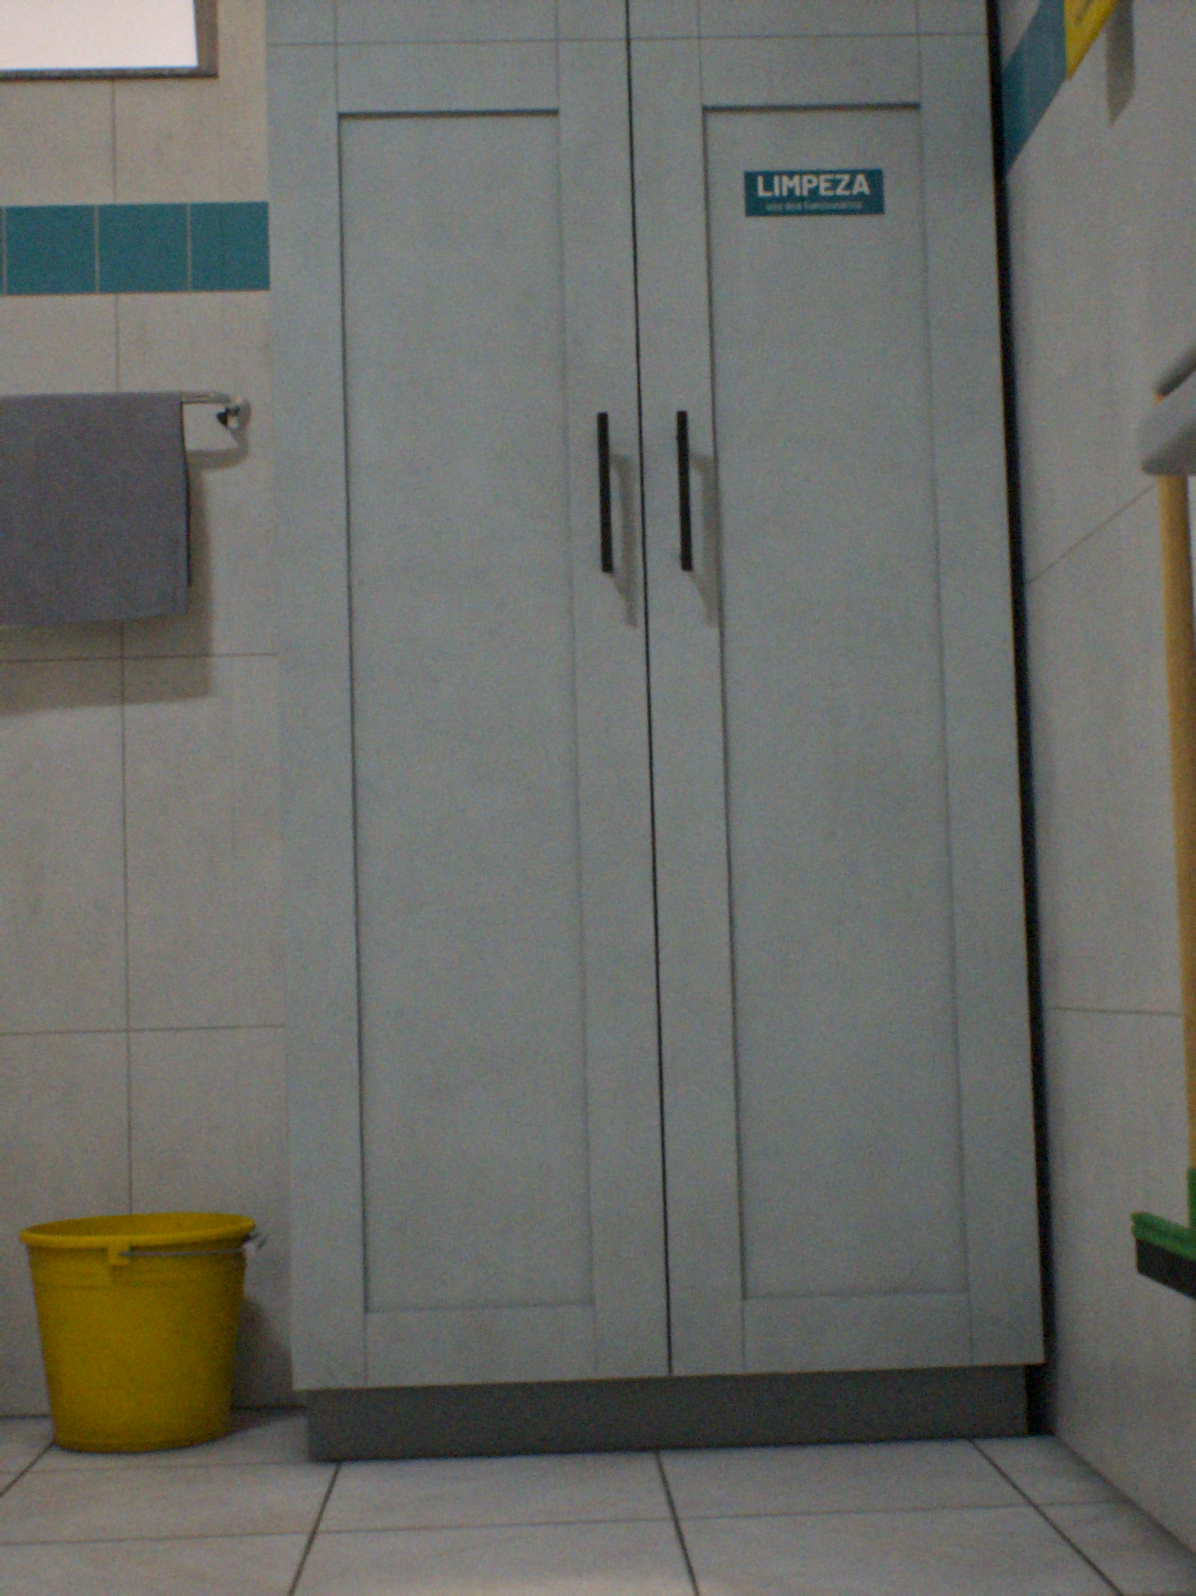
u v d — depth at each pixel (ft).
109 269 9.662
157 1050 9.446
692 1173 8.179
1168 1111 6.737
